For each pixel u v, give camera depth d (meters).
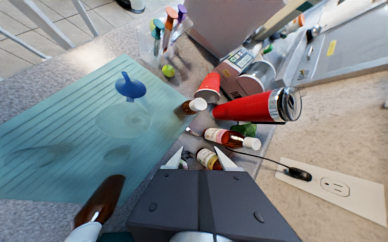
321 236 0.153
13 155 0.131
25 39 0.646
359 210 0.146
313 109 0.293
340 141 0.210
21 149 0.134
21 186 0.135
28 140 0.137
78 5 0.361
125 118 0.194
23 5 0.163
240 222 0.060
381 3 0.371
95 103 0.172
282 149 0.274
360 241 0.133
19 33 0.634
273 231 0.055
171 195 0.082
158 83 0.226
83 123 0.165
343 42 0.374
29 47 0.522
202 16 0.211
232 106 0.214
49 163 0.147
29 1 0.167
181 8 0.155
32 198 0.139
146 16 0.214
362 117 0.213
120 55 0.189
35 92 0.141
